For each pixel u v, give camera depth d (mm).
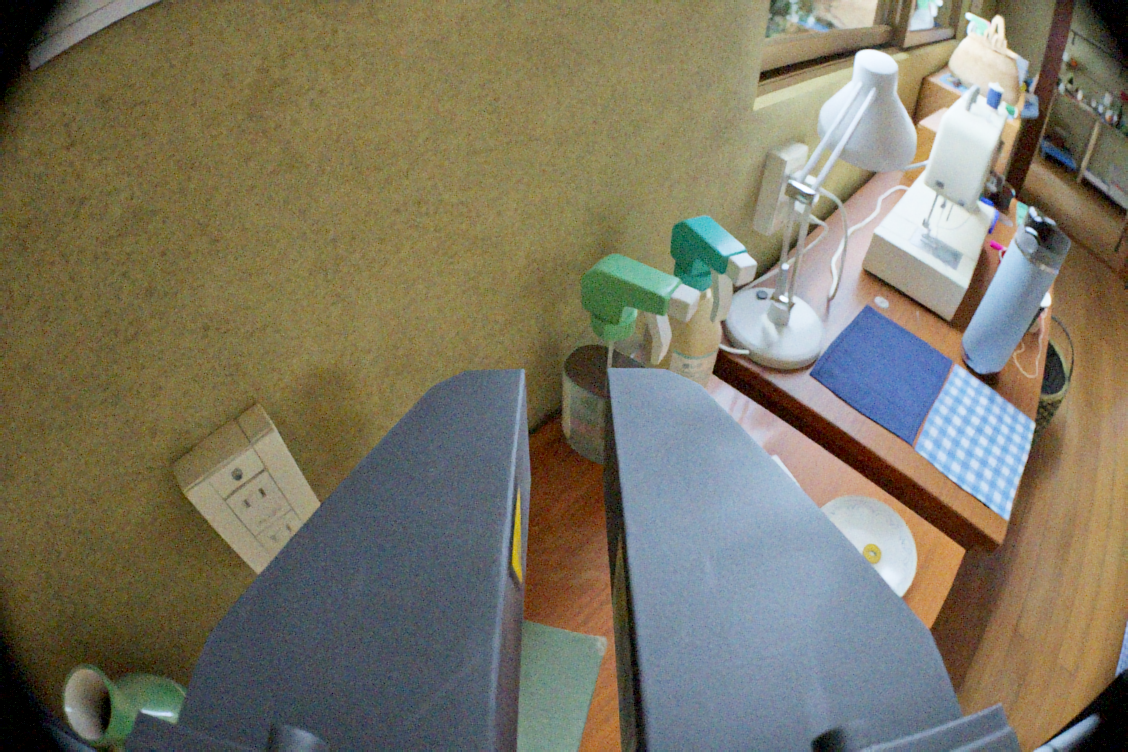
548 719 372
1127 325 1972
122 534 266
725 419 87
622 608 67
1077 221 2732
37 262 163
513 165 376
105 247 193
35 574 211
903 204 839
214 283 255
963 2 1344
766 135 641
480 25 287
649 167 498
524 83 339
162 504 286
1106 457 1409
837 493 534
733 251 436
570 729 367
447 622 56
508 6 292
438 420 87
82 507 234
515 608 73
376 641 53
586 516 519
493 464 78
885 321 742
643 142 470
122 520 263
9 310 158
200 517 317
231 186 234
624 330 446
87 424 221
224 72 197
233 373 292
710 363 537
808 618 55
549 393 584
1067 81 3130
